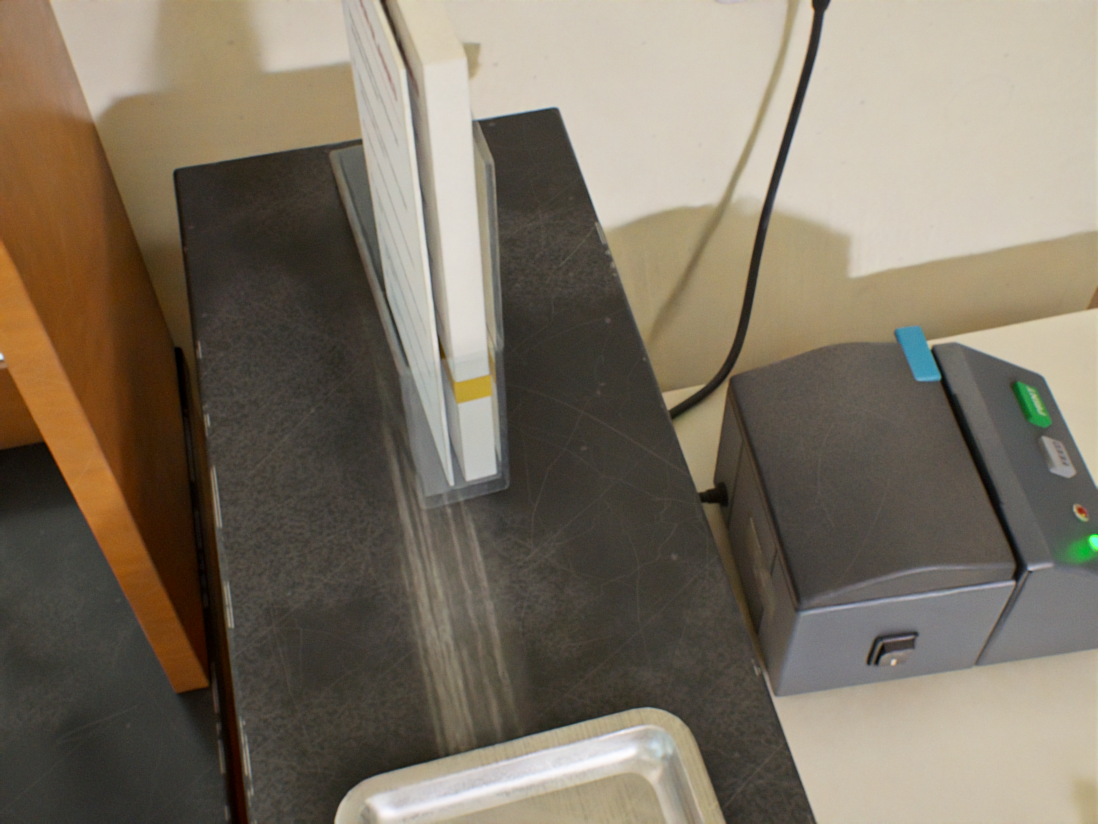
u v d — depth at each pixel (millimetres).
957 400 720
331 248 617
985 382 736
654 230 887
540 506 537
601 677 495
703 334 983
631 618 508
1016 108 874
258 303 599
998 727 737
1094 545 695
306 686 494
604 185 845
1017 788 718
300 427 560
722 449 779
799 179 880
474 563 522
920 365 729
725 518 797
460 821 461
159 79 714
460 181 415
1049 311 1058
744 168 861
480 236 620
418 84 392
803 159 866
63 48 674
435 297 481
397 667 498
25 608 763
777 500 692
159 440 725
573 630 505
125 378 657
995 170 916
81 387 547
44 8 644
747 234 910
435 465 549
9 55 541
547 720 485
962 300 1022
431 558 524
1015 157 910
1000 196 938
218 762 710
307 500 540
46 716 726
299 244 619
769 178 873
